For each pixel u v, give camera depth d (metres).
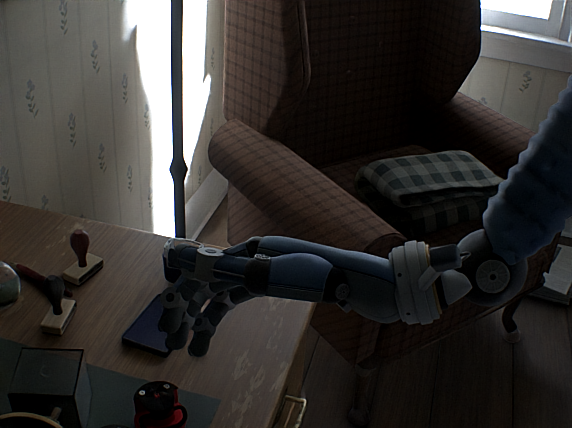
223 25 2.341
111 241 1.083
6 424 0.743
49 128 1.376
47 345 0.867
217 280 0.705
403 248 0.707
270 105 1.659
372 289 0.683
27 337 0.876
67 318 0.911
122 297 0.966
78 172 1.540
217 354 0.881
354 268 0.690
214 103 2.418
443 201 1.680
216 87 2.404
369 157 2.017
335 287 0.685
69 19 1.359
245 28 1.638
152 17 1.761
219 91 2.446
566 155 0.630
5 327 0.888
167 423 0.753
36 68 1.279
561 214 0.648
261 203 1.618
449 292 0.675
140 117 1.823
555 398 1.841
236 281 0.699
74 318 0.918
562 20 2.201
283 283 0.682
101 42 1.519
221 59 2.396
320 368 1.915
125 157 1.779
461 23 1.860
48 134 1.377
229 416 0.791
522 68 2.328
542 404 1.821
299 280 0.682
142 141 1.868
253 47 1.638
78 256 0.977
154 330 0.897
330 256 0.702
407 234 1.671
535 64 2.292
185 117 2.161
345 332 1.573
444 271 0.660
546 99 2.361
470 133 1.964
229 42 1.707
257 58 1.640
